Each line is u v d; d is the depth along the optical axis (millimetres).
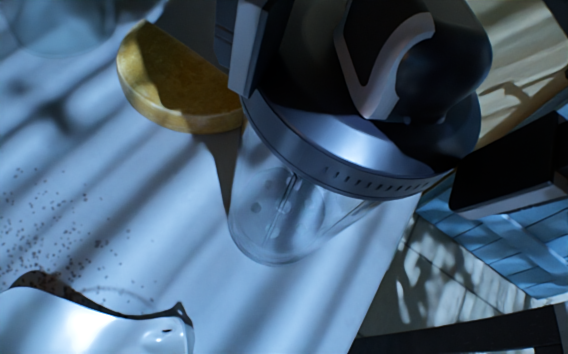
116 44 305
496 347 364
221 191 264
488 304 1284
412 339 521
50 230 215
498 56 847
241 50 78
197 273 230
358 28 96
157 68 269
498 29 801
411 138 102
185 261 232
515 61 830
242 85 91
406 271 1253
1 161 225
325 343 231
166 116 258
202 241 242
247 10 66
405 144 101
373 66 89
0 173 221
